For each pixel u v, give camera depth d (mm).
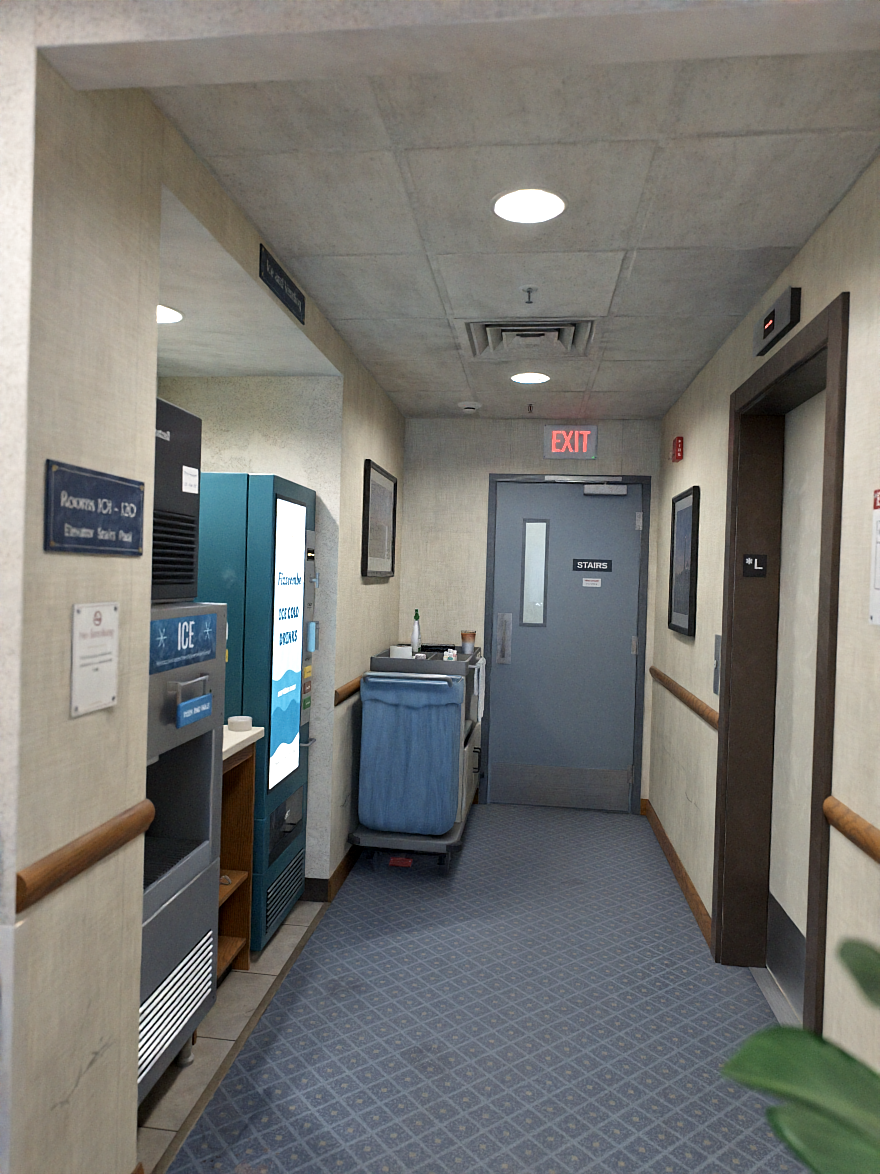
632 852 4211
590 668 4923
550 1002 2698
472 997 2715
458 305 2910
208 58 1318
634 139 1787
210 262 2199
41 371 1345
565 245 2356
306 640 3320
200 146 1866
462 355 3589
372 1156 1961
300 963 2913
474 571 5020
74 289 1432
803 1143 741
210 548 2896
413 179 1992
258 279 2362
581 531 4923
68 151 1401
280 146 1854
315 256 2508
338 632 3488
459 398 4439
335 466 3442
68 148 1401
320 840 3465
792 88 1577
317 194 2085
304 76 1358
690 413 3949
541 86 1598
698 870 3437
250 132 1799
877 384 1784
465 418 5019
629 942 3163
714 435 3401
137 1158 1931
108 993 1631
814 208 2076
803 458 2751
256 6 1253
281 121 1750
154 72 1360
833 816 1902
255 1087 2209
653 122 1712
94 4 1288
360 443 3803
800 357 2256
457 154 1865
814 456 2643
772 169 1888
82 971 1531
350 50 1287
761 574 2967
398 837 3633
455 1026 2537
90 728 1531
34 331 1323
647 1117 2135
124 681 1655
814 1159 722
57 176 1372
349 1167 1923
